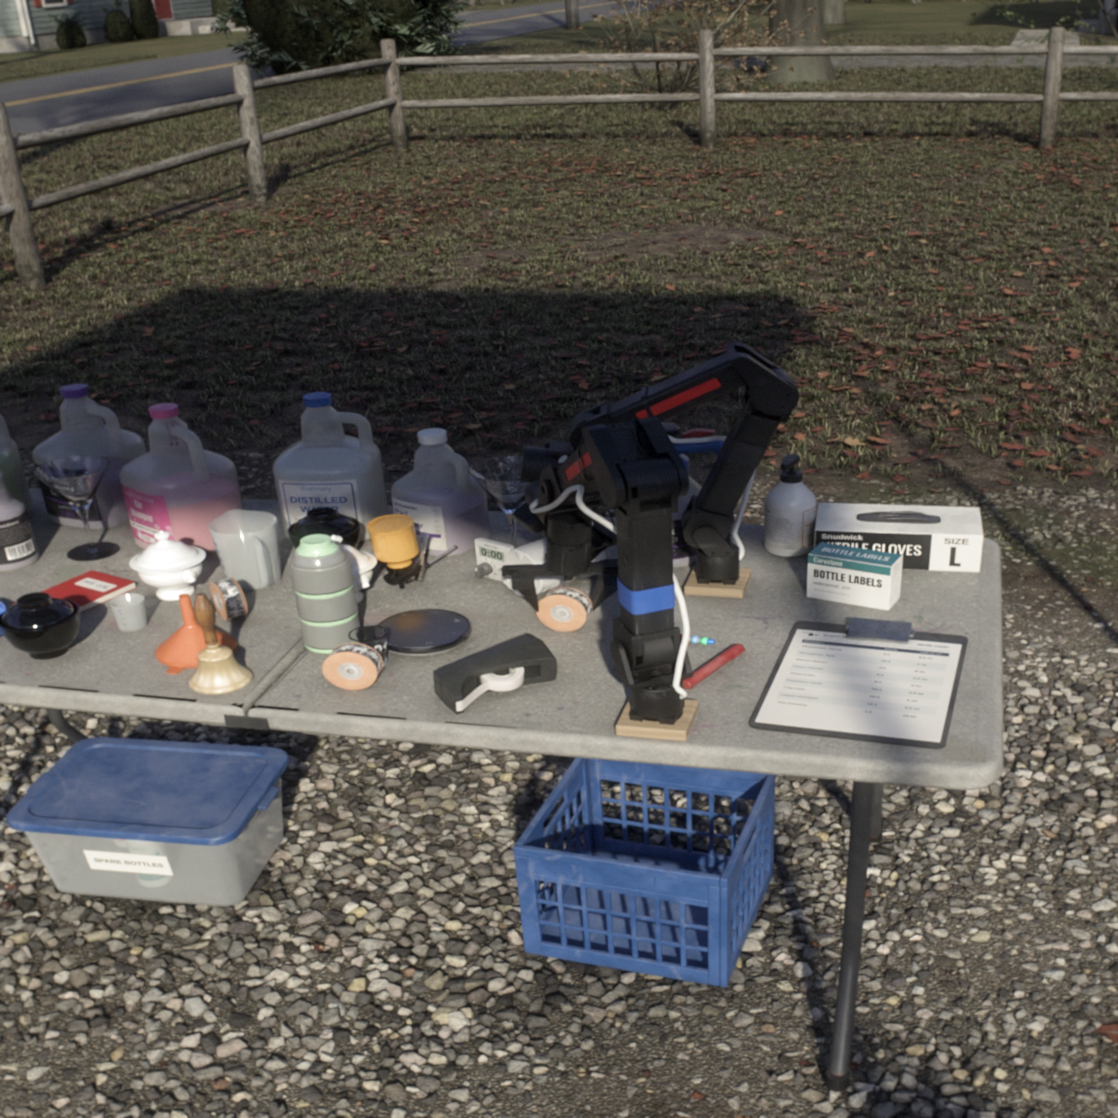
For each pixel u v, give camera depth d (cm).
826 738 172.9
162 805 247.6
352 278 754.5
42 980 233.0
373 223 902.4
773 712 178.5
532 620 206.5
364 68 1162.7
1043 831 262.7
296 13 1977.9
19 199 744.9
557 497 182.3
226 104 951.0
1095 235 796.0
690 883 215.5
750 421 197.9
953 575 215.5
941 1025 216.5
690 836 252.9
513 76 1935.6
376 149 1265.0
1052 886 246.9
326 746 301.8
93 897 255.7
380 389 556.1
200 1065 214.3
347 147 1293.9
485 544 217.6
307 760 297.4
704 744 172.8
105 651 202.0
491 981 229.6
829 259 744.3
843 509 224.5
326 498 231.0
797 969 230.2
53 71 2644.4
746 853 227.6
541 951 233.7
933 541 214.7
